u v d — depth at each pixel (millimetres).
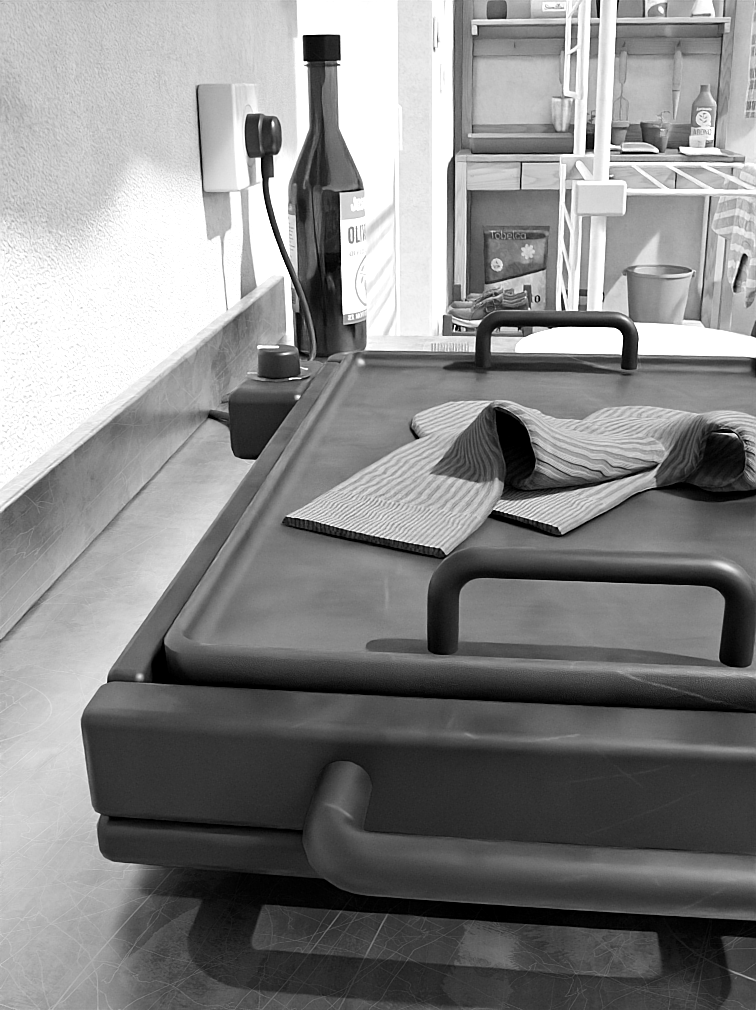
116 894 346
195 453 763
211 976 313
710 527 446
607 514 461
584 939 325
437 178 3459
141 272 757
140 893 347
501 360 698
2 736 433
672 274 4018
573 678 325
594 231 1550
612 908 270
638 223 4303
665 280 4028
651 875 268
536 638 360
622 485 480
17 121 559
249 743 315
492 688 330
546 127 4190
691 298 4381
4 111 544
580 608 380
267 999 305
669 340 1006
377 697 326
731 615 327
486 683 329
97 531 621
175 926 333
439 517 448
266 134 897
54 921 335
